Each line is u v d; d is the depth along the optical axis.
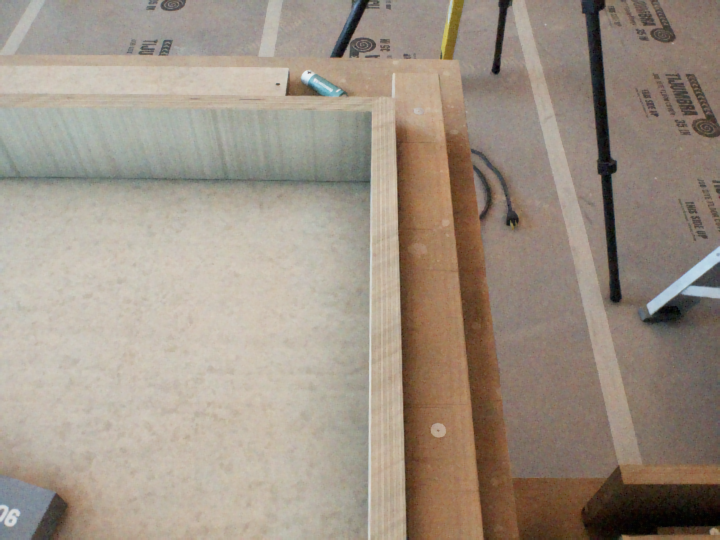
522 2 2.317
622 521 0.605
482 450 0.414
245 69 0.623
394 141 0.455
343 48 1.369
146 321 0.447
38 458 0.387
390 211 0.415
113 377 0.421
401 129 0.500
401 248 0.430
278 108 0.475
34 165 0.519
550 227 1.674
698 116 1.950
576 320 1.503
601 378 1.413
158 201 0.515
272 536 0.362
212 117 0.480
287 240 0.492
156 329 0.443
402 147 0.488
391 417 0.331
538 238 1.651
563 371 1.423
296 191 0.523
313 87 0.618
